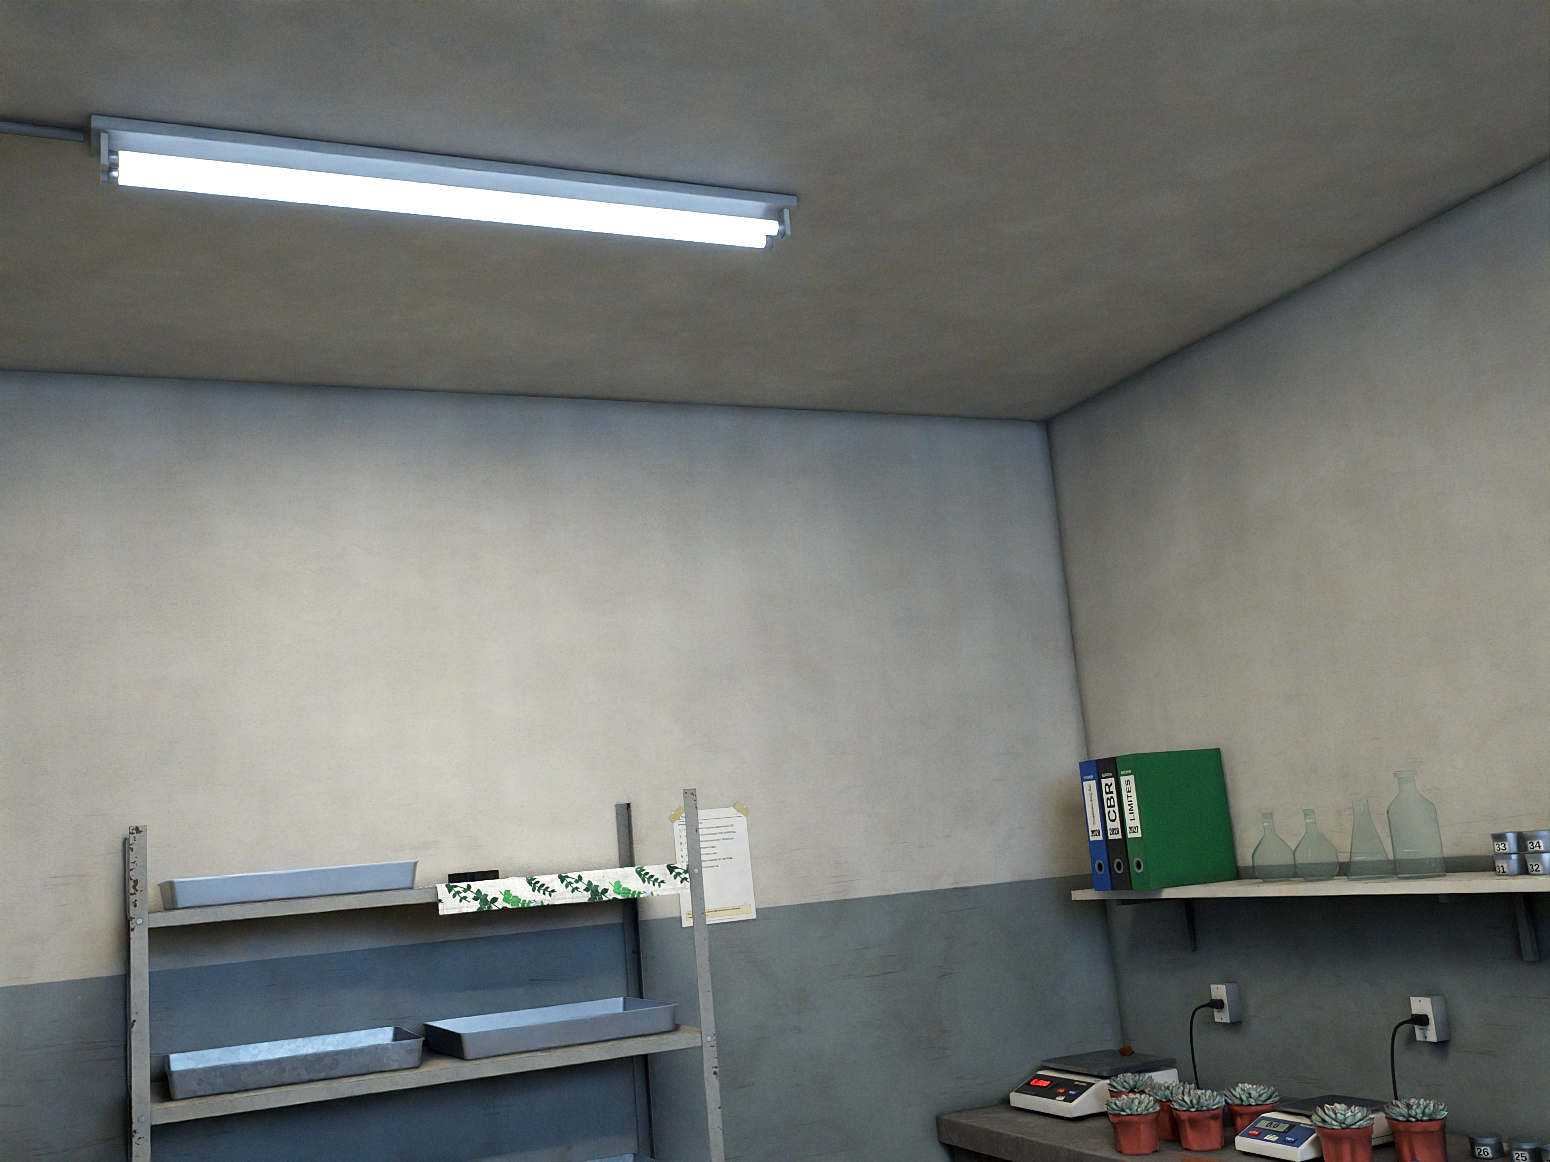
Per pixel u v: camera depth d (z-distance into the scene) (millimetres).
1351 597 3538
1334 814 3591
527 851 3738
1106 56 2492
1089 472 4469
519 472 3929
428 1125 3513
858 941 4058
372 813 3603
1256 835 3833
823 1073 3941
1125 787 3848
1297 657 3699
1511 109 2818
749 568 4149
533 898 3207
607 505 4013
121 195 2671
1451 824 3281
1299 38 2490
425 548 3786
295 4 2147
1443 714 3299
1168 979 4152
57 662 3386
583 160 2693
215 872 3434
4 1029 3202
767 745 4064
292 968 3460
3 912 3244
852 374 4039
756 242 2940
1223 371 3935
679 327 3571
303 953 3476
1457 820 3266
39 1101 3201
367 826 3592
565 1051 3184
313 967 3479
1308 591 3664
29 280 2990
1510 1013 3147
